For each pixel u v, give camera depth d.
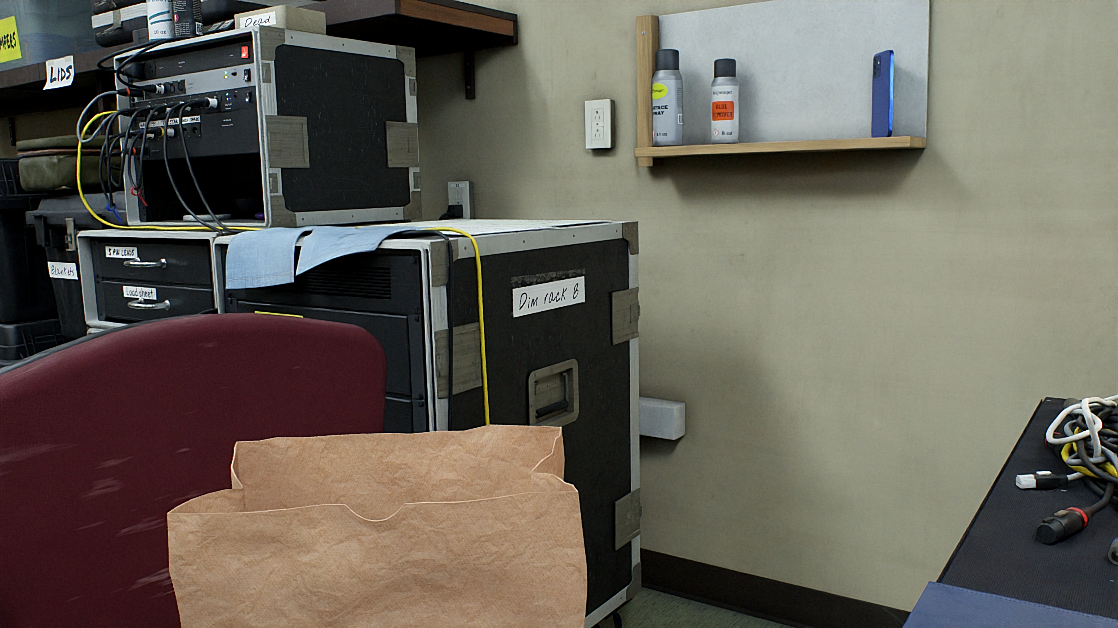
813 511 1.993
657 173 2.099
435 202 2.509
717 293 2.054
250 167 2.353
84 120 3.520
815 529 1.996
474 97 2.373
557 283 1.600
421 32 2.383
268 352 0.834
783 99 1.890
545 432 0.715
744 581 2.113
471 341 1.409
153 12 1.969
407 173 2.102
